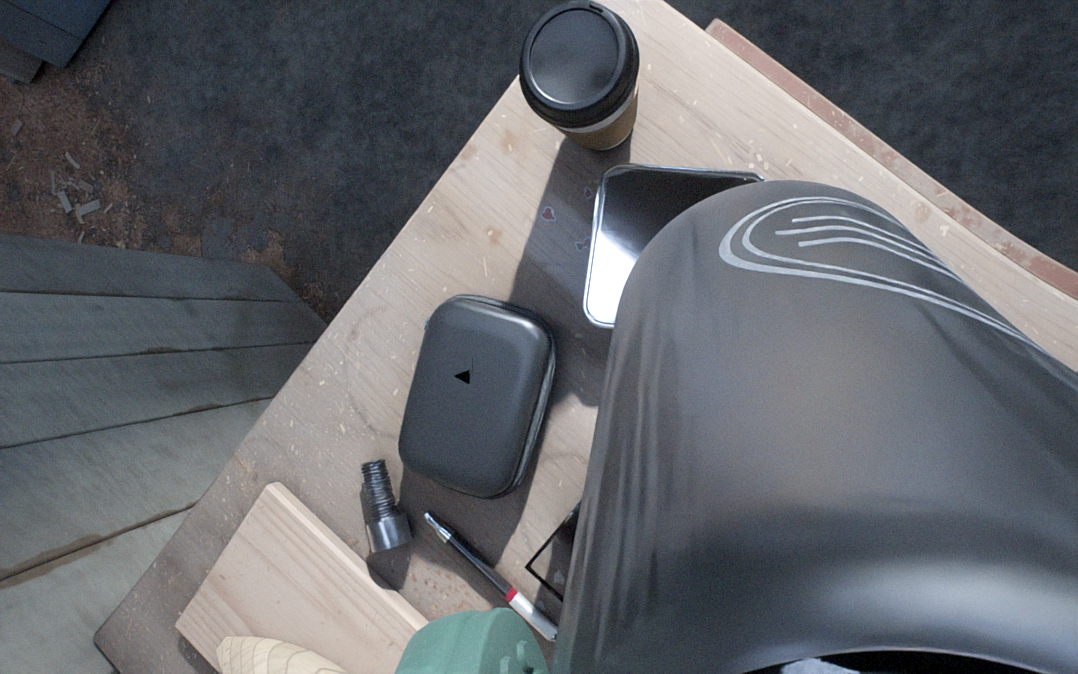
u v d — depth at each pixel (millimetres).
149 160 1590
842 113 547
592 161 429
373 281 476
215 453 860
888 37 1137
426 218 463
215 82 1528
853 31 1152
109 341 892
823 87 1169
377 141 1416
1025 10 1090
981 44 1103
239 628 502
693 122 410
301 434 498
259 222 1507
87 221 1650
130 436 778
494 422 407
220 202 1535
